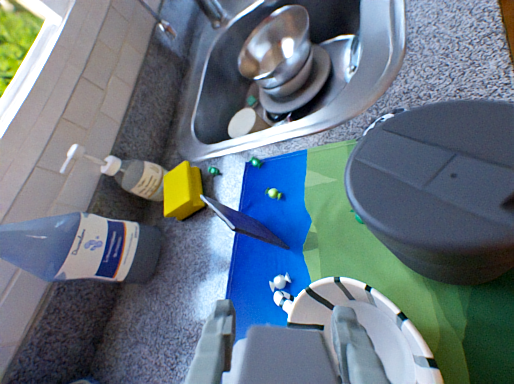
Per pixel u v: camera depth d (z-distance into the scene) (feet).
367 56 1.194
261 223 1.178
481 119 0.388
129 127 1.800
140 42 2.061
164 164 1.913
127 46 1.963
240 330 1.042
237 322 1.062
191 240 1.417
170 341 1.232
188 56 2.386
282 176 1.213
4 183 1.323
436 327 0.732
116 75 1.855
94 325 1.509
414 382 0.691
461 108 0.407
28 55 1.712
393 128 0.451
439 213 0.369
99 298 1.535
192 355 1.134
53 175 1.479
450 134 0.400
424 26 1.102
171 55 2.219
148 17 2.164
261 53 2.105
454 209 0.362
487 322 0.692
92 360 1.496
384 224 0.400
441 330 0.725
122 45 1.938
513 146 0.358
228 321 0.599
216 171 1.483
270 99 2.181
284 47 2.070
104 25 1.849
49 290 1.403
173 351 1.201
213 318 0.622
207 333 0.563
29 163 1.399
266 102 2.188
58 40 1.597
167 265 1.451
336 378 0.255
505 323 0.678
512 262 0.424
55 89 1.538
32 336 1.314
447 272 0.505
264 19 2.065
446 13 1.072
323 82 1.913
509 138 0.364
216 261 1.253
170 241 1.519
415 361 0.687
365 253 0.882
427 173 0.392
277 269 1.044
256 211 1.223
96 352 1.503
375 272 0.847
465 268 0.444
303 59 1.765
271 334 0.324
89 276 1.248
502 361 0.663
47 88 1.510
